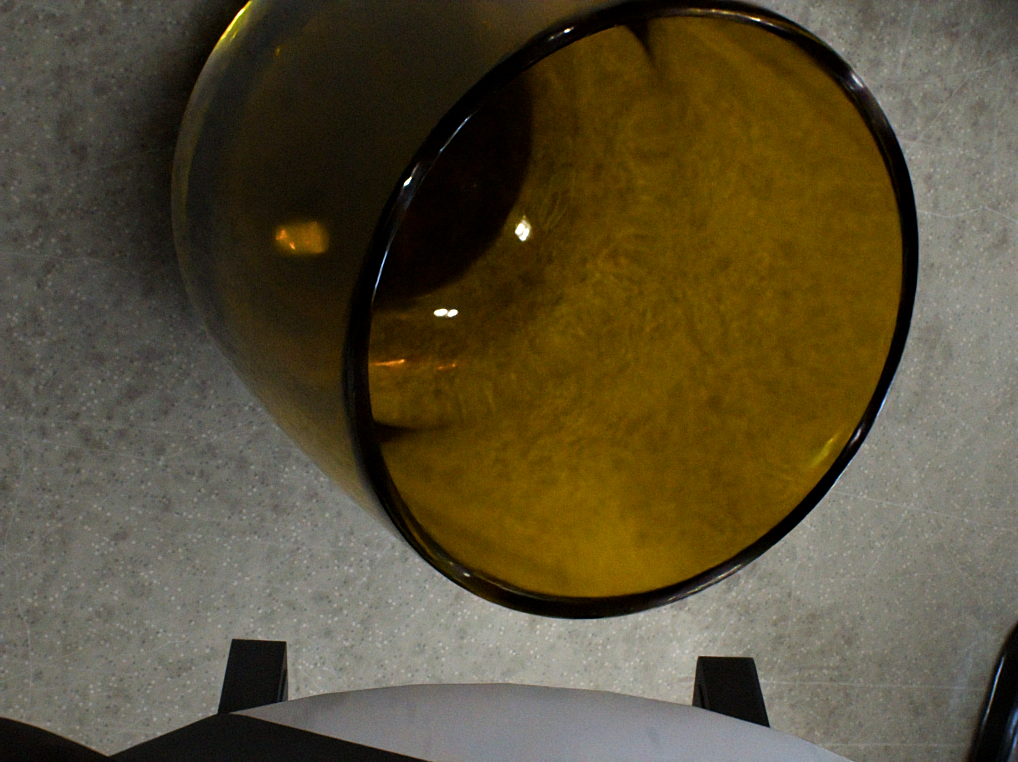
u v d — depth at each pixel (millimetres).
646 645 363
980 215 363
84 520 305
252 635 326
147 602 315
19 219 284
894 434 372
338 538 326
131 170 289
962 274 366
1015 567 400
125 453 304
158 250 295
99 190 288
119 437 303
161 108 288
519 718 113
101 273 292
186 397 306
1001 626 404
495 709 114
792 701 384
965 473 384
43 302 290
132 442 304
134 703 320
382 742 110
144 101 286
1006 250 369
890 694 396
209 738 111
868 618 386
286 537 322
